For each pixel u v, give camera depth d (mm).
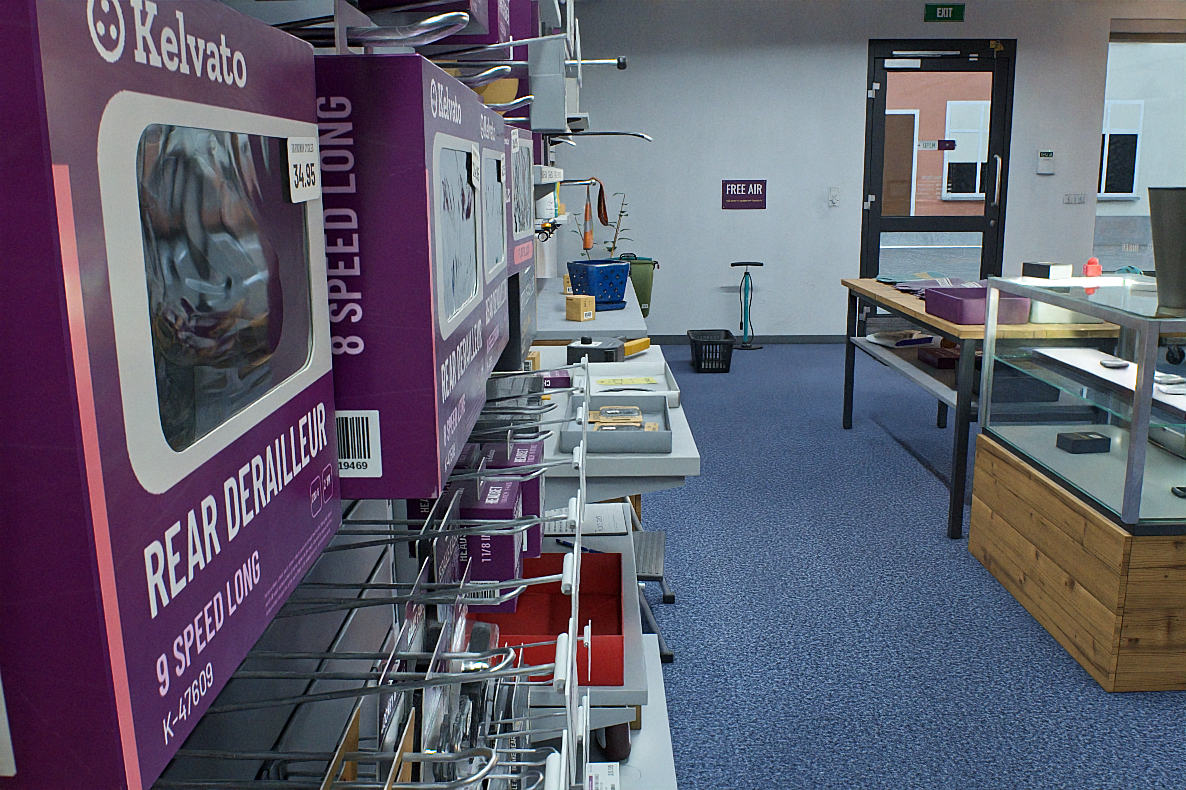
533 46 881
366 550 1050
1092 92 7367
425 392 305
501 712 1018
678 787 2159
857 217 7583
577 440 1504
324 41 358
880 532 3683
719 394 6029
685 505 4016
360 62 285
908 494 4113
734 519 3846
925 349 4401
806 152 7487
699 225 7610
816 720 2417
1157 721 2373
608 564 1943
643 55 7355
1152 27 7282
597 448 1505
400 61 285
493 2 755
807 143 7473
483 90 1447
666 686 2593
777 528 3741
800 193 7551
